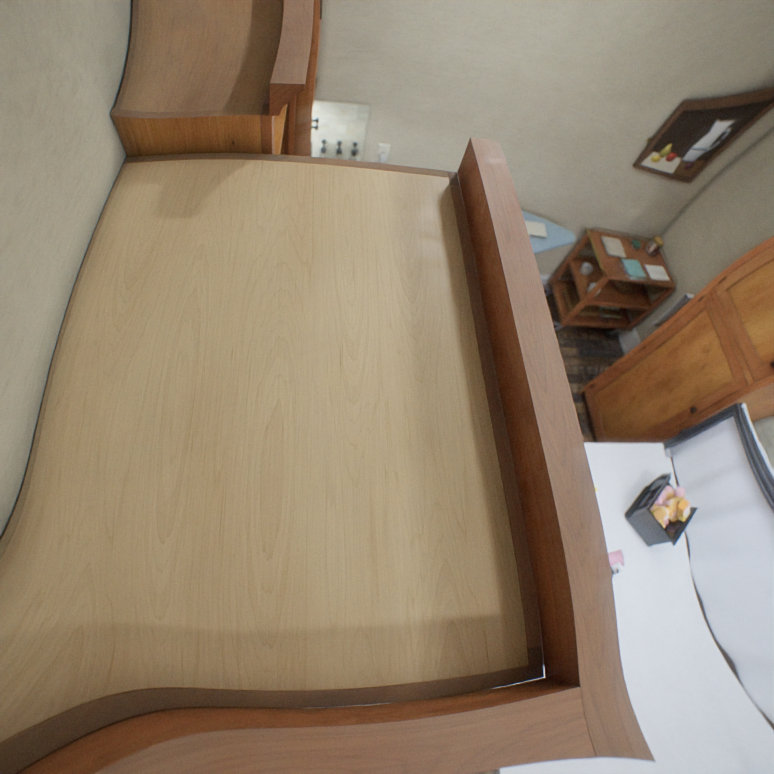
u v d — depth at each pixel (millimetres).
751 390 1811
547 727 354
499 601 471
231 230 624
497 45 1838
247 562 445
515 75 1985
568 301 3397
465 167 726
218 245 609
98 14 619
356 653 426
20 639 376
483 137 2367
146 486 458
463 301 643
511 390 552
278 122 1241
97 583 403
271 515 469
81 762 321
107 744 329
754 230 2356
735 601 1729
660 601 1833
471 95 2112
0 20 470
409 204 710
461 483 522
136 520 441
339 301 604
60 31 538
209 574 433
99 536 425
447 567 478
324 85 2020
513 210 637
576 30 1808
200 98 644
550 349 537
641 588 1848
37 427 456
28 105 461
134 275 565
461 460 535
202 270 586
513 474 539
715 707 1688
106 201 617
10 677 368
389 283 633
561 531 440
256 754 311
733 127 2303
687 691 1687
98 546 420
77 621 385
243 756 309
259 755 311
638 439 2647
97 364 504
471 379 588
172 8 736
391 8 1683
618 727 364
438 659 436
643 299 3251
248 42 746
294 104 1332
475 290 656
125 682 371
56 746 356
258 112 642
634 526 1944
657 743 1590
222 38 736
